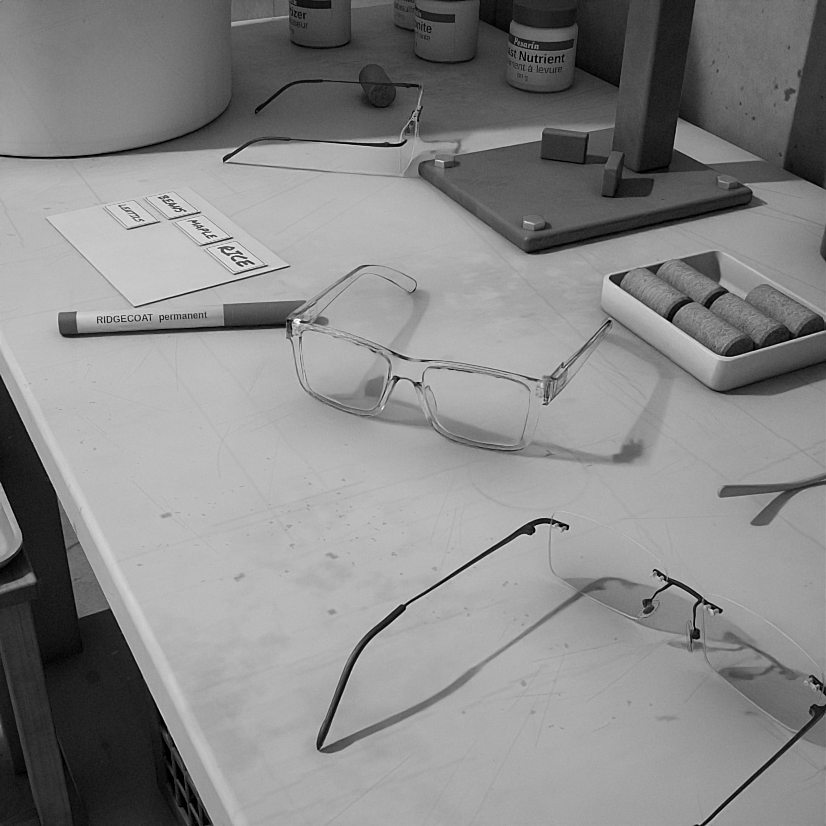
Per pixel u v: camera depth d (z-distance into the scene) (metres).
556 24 1.026
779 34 0.913
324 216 0.827
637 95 0.848
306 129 0.968
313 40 1.146
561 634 0.488
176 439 0.597
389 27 1.220
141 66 0.886
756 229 0.826
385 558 0.525
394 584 0.511
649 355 0.678
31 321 0.693
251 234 0.799
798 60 0.902
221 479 0.570
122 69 0.879
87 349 0.669
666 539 0.541
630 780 0.427
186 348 0.672
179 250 0.774
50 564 1.358
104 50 0.865
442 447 0.597
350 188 0.869
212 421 0.611
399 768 0.429
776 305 0.678
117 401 0.625
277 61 1.117
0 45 0.849
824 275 0.769
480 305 0.723
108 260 0.759
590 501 0.563
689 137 0.974
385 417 0.618
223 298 0.723
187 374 0.649
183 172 0.886
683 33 0.827
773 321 0.658
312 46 1.151
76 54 0.859
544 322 0.708
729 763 0.434
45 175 0.875
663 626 0.493
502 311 0.718
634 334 0.698
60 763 1.189
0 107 0.877
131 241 0.783
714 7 0.967
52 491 1.310
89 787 1.278
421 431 0.608
